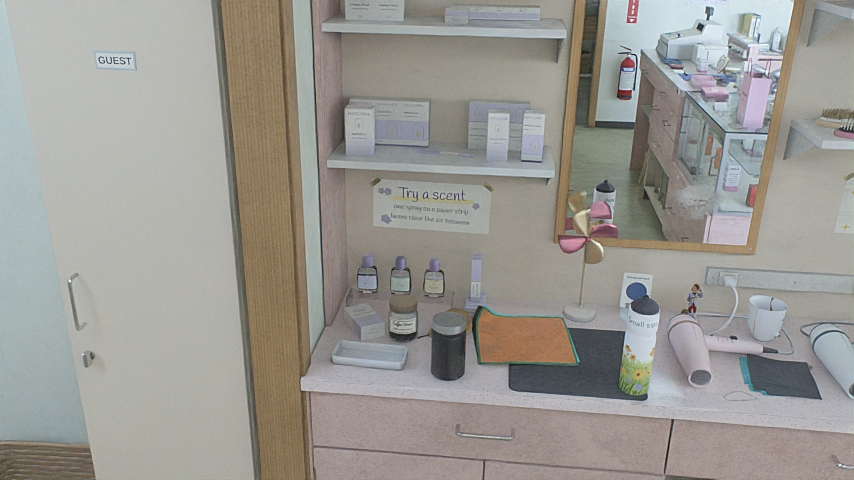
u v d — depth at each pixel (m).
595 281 1.980
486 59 1.794
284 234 1.533
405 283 1.918
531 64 1.788
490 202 1.928
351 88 1.856
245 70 1.413
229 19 1.380
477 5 1.714
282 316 1.606
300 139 1.567
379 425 1.701
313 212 1.709
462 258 1.996
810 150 1.795
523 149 1.726
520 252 1.972
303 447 1.733
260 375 1.670
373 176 1.936
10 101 1.985
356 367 1.706
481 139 1.818
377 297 2.024
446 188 1.927
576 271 1.975
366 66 1.831
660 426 1.622
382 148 1.823
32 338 2.265
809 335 1.790
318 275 1.791
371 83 1.846
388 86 1.844
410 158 1.750
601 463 1.675
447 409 1.665
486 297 2.032
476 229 1.960
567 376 1.679
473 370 1.701
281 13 1.374
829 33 1.694
